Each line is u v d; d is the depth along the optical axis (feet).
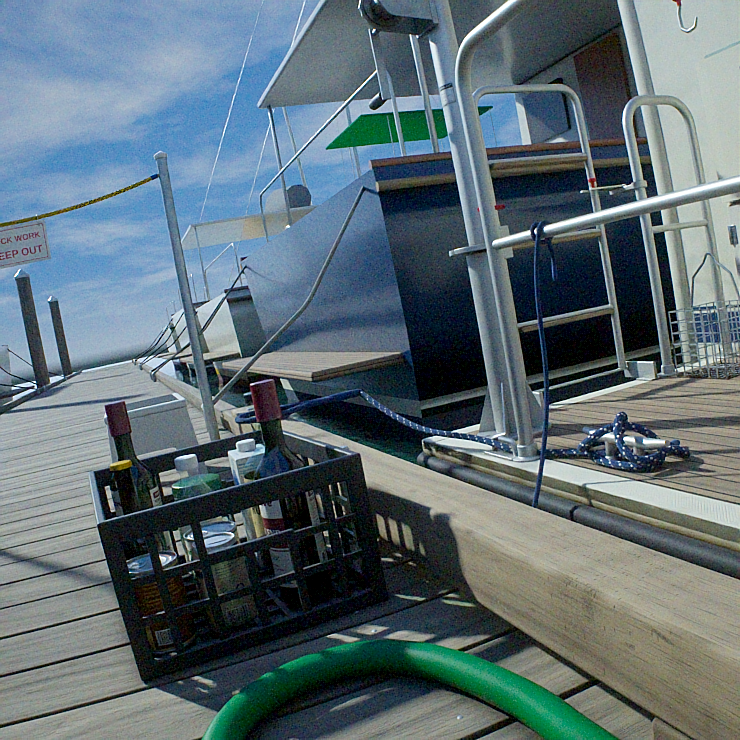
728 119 5.363
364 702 2.181
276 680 2.216
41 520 5.648
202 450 3.889
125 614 2.514
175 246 6.956
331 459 2.870
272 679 2.216
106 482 3.673
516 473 4.734
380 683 2.286
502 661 2.274
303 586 2.809
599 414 5.766
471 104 4.544
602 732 1.610
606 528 3.707
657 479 3.802
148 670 2.550
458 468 5.436
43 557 4.502
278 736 2.059
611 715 1.841
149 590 2.697
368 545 2.921
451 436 5.491
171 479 6.449
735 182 2.698
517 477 4.732
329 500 2.847
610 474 4.118
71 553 4.499
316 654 2.331
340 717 2.115
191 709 2.299
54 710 2.398
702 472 3.742
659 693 1.543
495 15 3.941
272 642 2.746
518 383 4.749
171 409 5.848
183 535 3.321
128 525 2.516
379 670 2.305
